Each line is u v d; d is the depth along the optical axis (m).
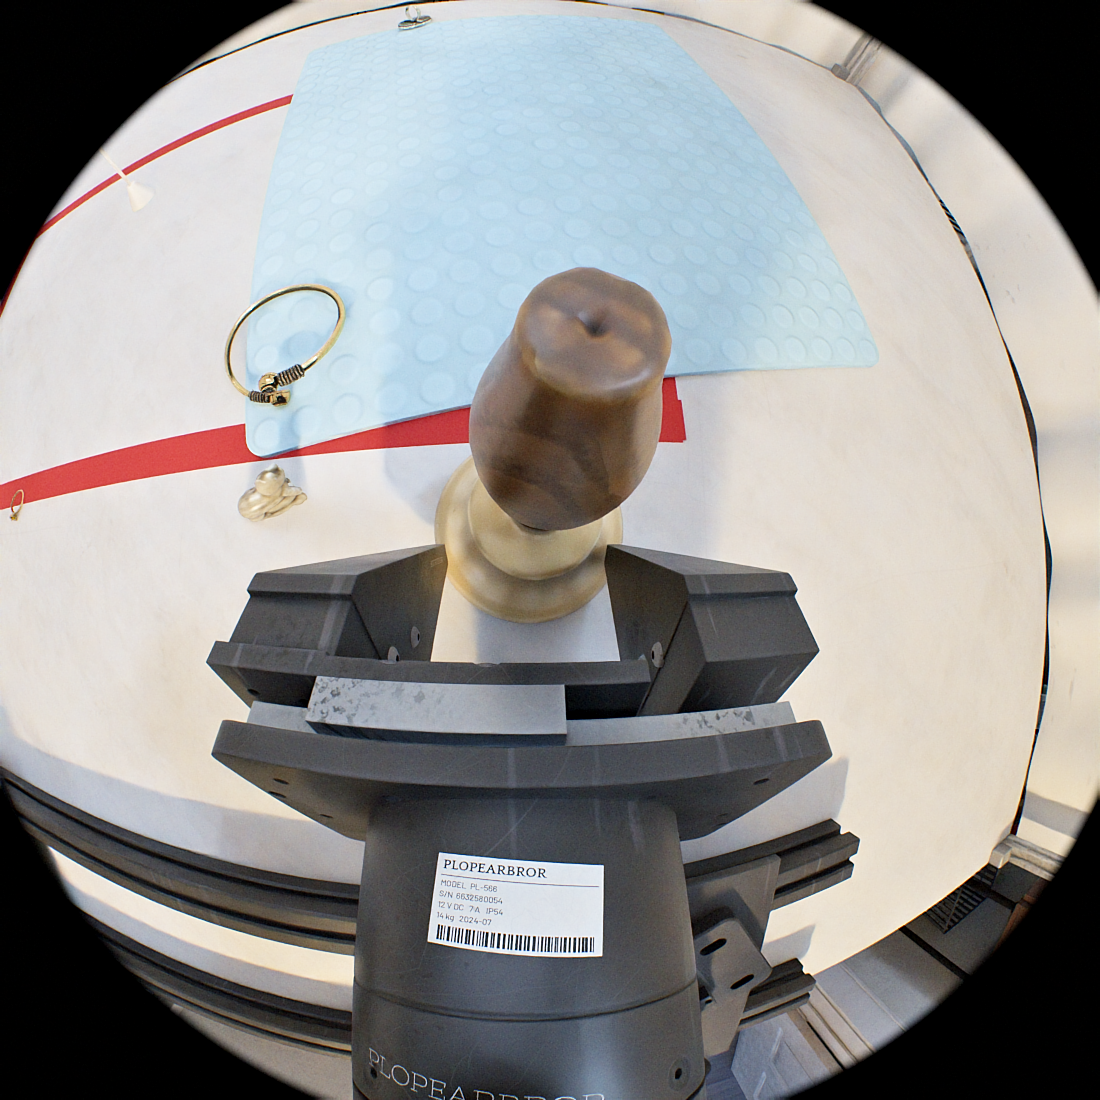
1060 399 0.204
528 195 0.198
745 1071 0.729
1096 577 0.177
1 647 0.145
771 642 0.074
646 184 0.206
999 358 0.241
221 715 0.168
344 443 0.184
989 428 0.229
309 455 0.182
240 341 0.182
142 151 0.180
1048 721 0.213
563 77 0.212
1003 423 0.233
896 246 0.234
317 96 0.193
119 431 0.171
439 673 0.064
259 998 0.141
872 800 0.197
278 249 0.183
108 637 0.162
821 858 0.161
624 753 0.056
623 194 0.204
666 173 0.209
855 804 0.196
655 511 0.195
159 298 0.178
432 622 0.146
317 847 0.168
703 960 0.136
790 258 0.212
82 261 0.170
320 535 0.180
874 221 0.234
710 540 0.197
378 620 0.092
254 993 0.143
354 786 0.054
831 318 0.211
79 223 0.169
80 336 0.169
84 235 0.170
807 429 0.207
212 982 0.137
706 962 0.136
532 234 0.196
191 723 0.166
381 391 0.183
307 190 0.187
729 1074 0.845
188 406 0.177
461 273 0.191
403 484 0.186
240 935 0.154
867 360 0.212
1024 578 0.225
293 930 0.136
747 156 0.219
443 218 0.192
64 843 0.117
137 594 0.167
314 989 0.155
